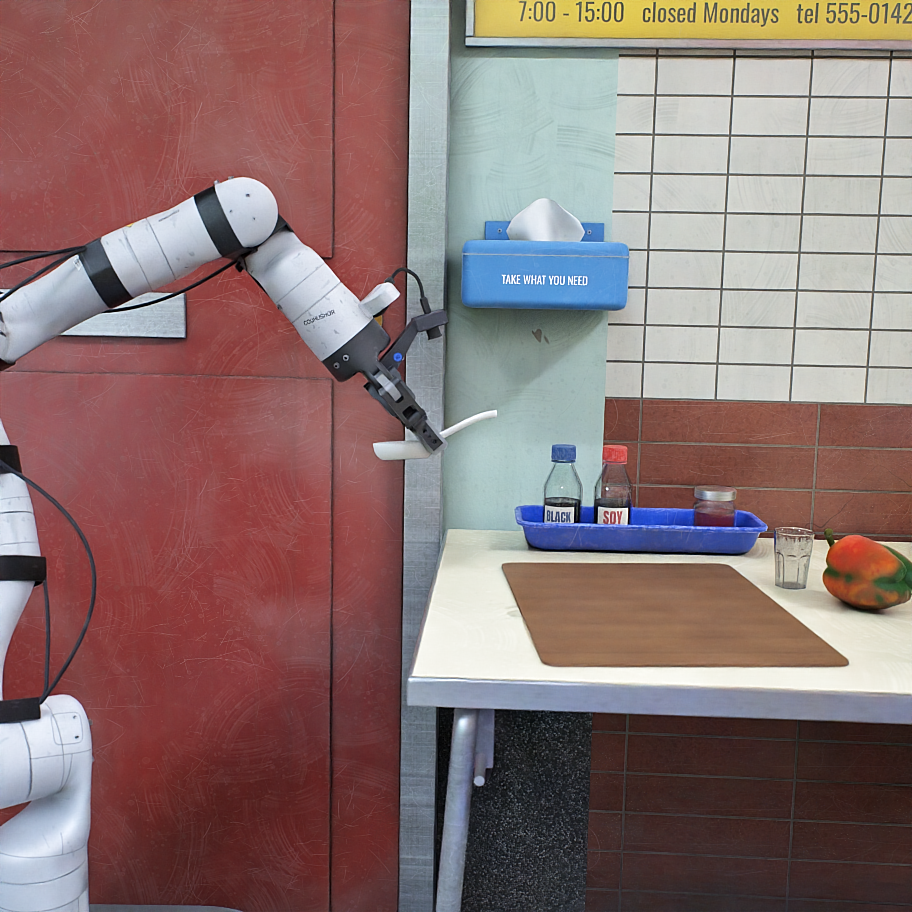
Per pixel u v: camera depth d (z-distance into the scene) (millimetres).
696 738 1601
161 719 1595
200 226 1145
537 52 1478
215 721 1592
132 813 1618
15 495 1088
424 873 1599
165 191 1488
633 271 1512
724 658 992
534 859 1640
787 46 1450
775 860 1621
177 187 1487
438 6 1428
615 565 1325
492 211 1510
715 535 1386
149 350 1526
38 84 1477
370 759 1594
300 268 1176
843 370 1516
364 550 1551
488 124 1494
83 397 1534
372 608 1562
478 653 1001
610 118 1485
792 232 1494
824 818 1608
